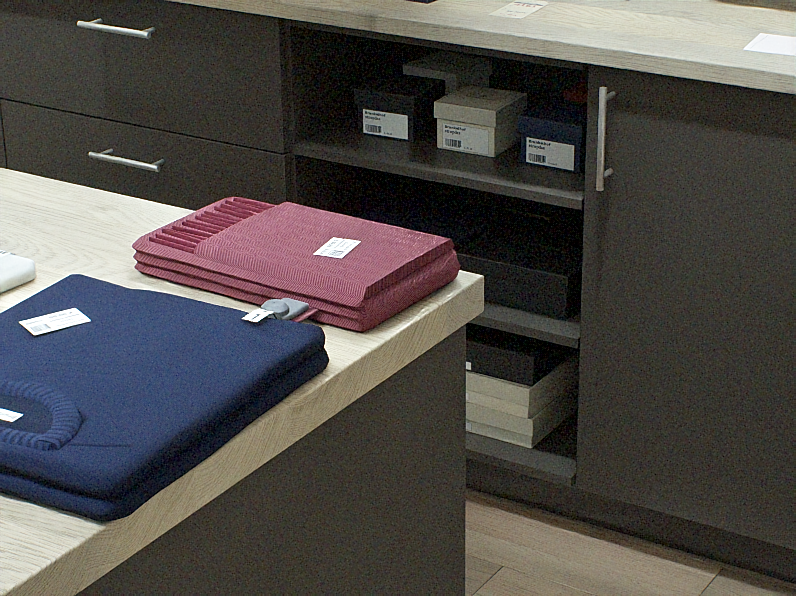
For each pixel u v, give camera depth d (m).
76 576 1.292
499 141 3.088
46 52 3.398
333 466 1.594
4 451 1.335
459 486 1.820
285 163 3.176
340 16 2.971
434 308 1.678
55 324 1.541
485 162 3.059
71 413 1.373
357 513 1.649
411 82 3.213
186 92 3.241
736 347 2.801
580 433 3.024
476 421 3.211
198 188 3.306
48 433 1.342
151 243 1.746
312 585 1.605
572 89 3.159
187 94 3.241
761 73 2.597
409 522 1.742
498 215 3.301
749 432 2.842
